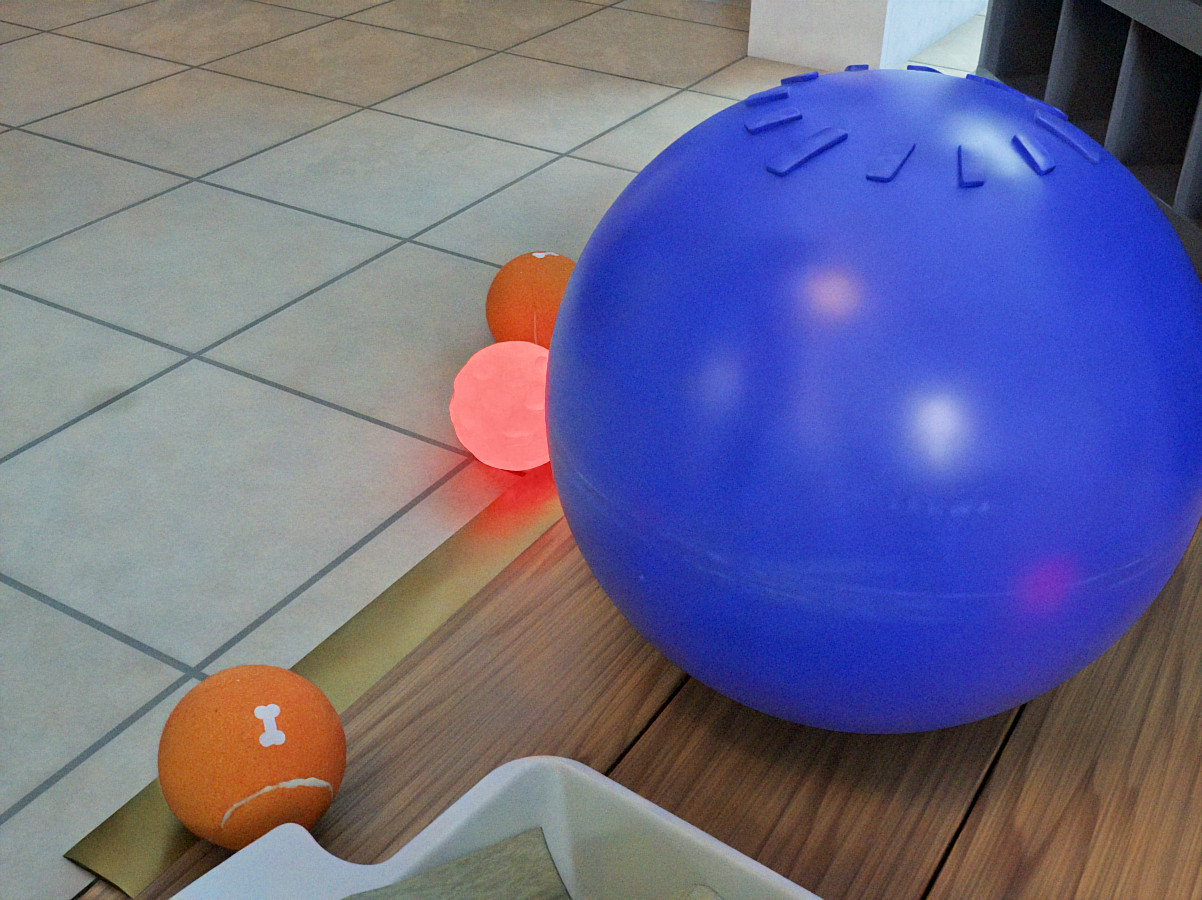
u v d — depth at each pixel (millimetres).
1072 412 424
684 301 449
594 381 476
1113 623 470
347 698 573
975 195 435
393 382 797
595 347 478
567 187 1053
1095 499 432
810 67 1320
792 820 523
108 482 705
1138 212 462
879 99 468
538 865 465
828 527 430
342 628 611
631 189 508
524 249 956
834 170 444
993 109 467
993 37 1215
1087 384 426
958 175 439
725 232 449
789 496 431
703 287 446
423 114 1186
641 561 476
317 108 1194
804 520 431
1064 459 425
